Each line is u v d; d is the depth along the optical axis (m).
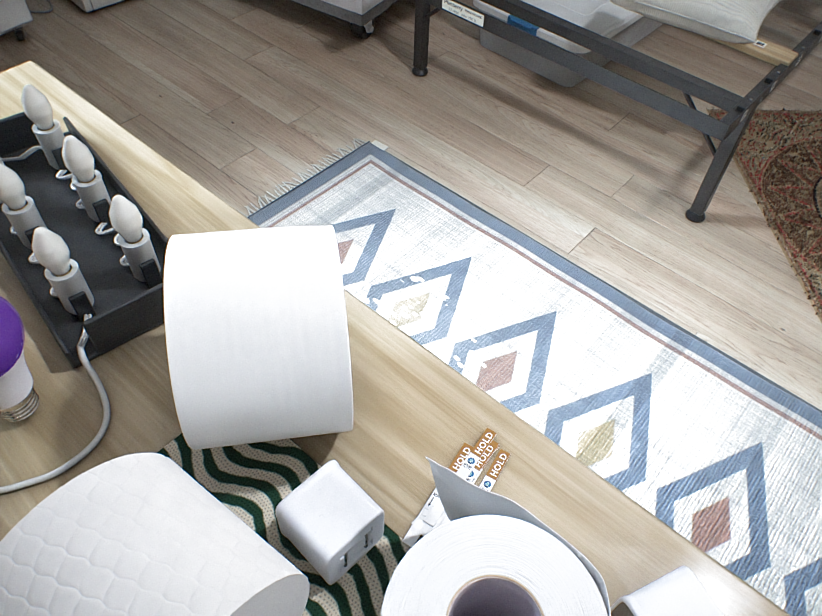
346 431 0.421
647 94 1.438
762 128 2.013
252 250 0.383
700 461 1.288
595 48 1.638
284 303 0.367
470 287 1.540
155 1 2.304
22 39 2.088
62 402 0.464
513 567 0.302
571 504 0.437
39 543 0.287
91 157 0.528
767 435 1.332
